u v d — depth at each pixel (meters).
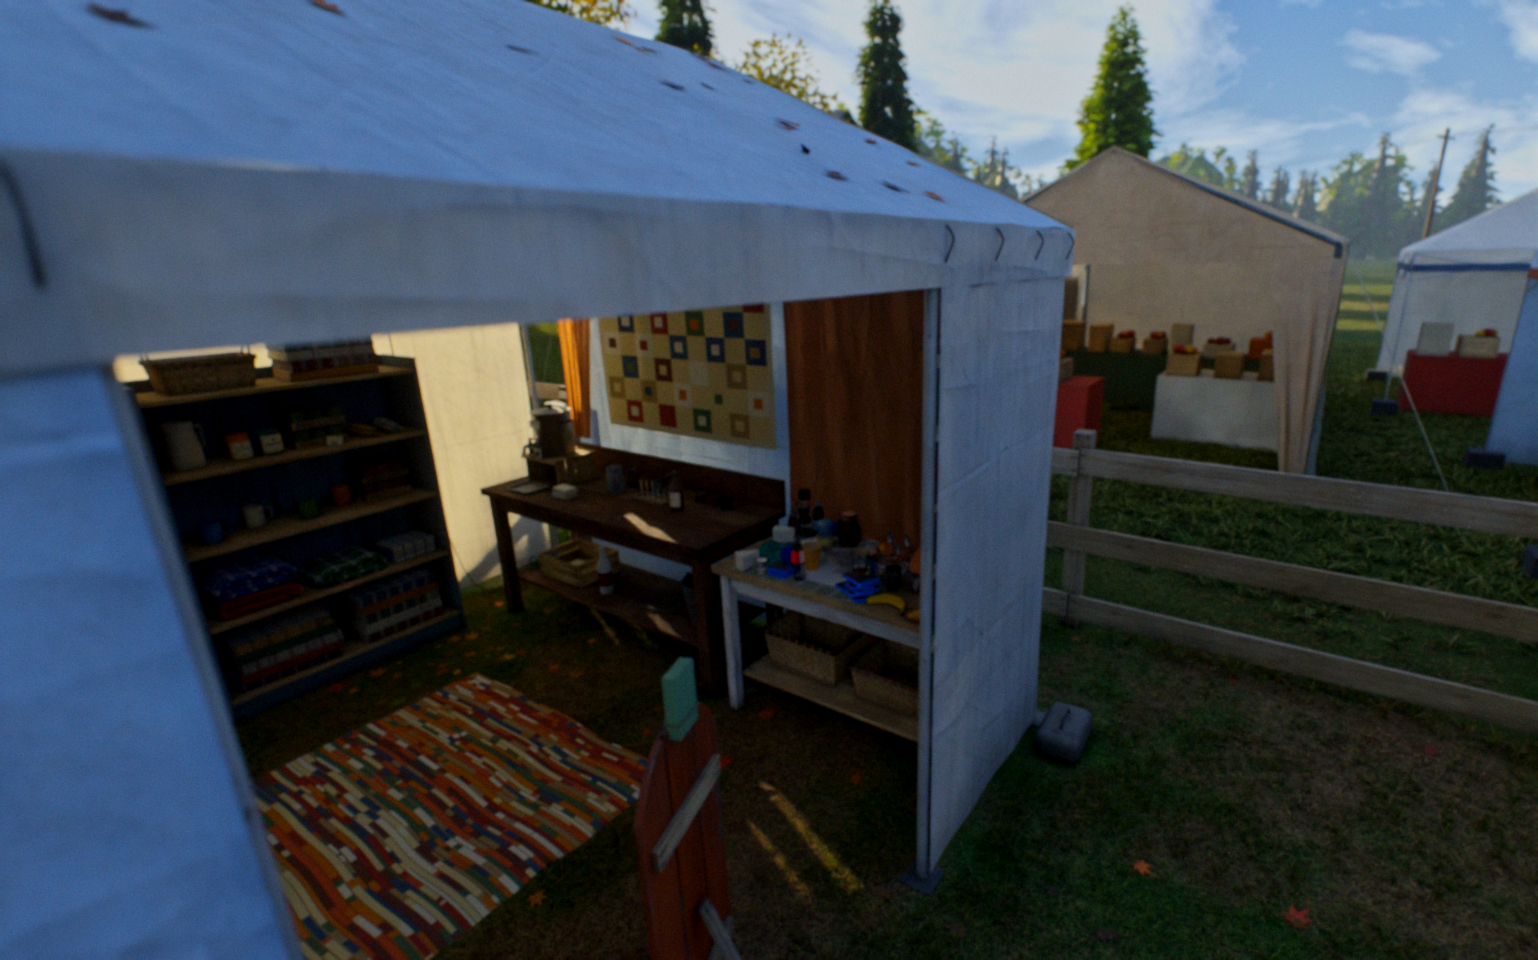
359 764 3.159
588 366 4.532
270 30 1.206
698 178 1.318
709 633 3.494
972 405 2.223
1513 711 3.101
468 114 1.168
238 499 3.630
